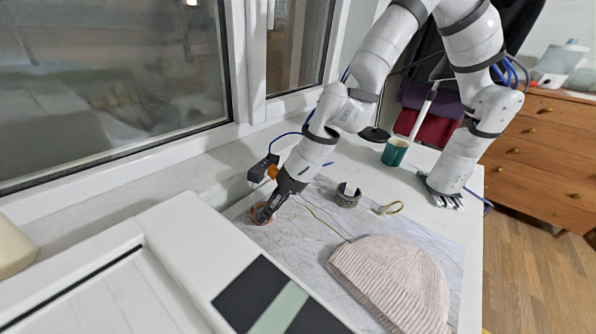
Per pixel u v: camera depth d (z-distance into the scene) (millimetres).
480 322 411
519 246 1510
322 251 509
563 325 1105
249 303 225
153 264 283
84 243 267
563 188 1426
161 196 465
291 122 859
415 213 644
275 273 254
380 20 350
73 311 233
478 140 577
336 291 436
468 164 623
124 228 290
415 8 327
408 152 965
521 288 1253
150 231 288
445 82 1140
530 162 1474
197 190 490
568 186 1407
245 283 241
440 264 507
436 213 652
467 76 502
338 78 1051
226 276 247
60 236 368
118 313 236
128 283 262
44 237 364
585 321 1131
